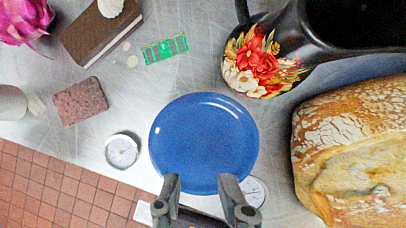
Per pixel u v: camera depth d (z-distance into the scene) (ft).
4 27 0.758
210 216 3.237
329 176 0.593
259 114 0.794
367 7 0.378
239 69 0.599
